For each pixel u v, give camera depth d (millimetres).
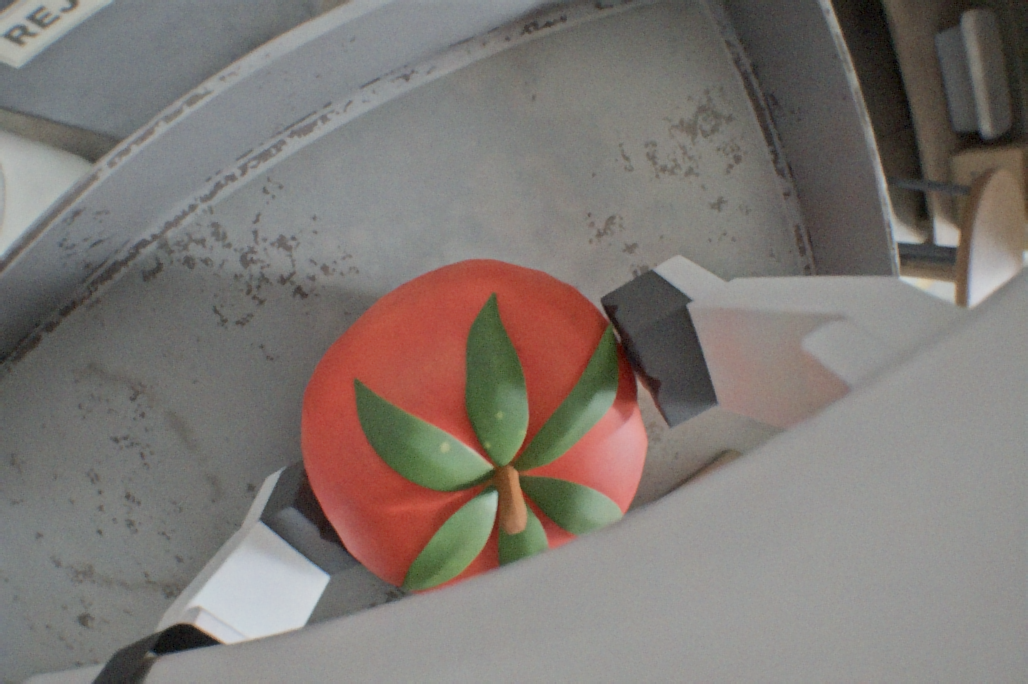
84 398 75
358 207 80
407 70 73
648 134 89
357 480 50
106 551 83
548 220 89
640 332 51
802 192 95
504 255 89
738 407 53
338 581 100
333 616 102
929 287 1299
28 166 443
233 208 74
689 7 82
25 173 436
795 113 83
